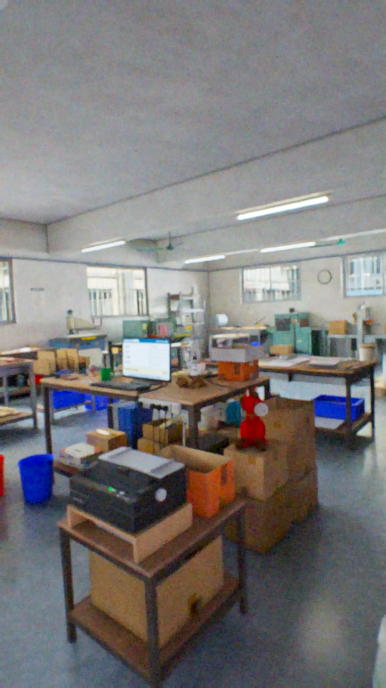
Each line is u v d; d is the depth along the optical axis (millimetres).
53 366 5079
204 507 1631
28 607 1893
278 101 3461
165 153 4498
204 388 2549
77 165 4740
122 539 1512
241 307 11135
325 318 9644
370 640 1622
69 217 7237
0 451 4114
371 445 3806
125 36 2557
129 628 1549
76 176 5117
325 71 3044
